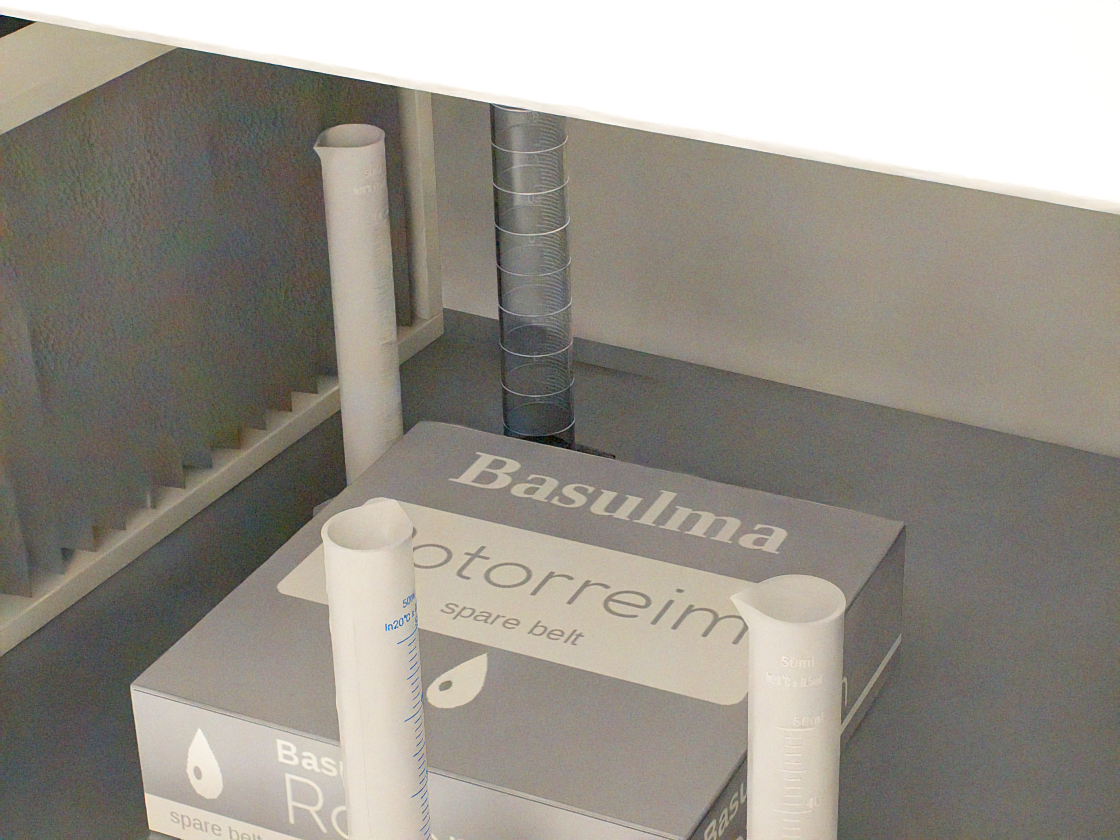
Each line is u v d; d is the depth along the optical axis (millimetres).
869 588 856
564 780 755
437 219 1135
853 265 1125
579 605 842
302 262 1057
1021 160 381
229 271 1026
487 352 1146
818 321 1148
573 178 1181
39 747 880
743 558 865
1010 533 991
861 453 1052
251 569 982
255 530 1009
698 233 1159
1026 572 965
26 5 469
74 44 913
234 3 444
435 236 1137
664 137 1145
